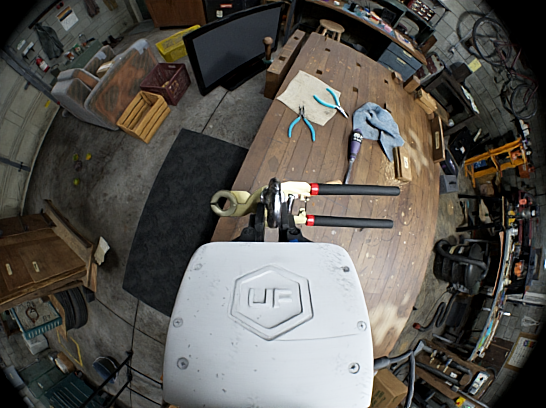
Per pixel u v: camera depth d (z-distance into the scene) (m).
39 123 0.975
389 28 0.793
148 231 1.236
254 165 0.447
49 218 1.051
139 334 1.113
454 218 1.494
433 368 0.781
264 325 0.064
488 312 0.916
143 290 1.175
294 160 0.456
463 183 1.593
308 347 0.053
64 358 0.762
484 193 1.537
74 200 1.191
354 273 0.086
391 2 0.569
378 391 0.911
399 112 0.519
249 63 1.382
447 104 1.403
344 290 0.076
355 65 0.532
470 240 1.321
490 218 1.123
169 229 1.254
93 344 1.003
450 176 1.176
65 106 0.771
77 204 1.192
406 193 0.476
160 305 1.175
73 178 1.212
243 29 0.936
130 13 1.270
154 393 0.999
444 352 0.790
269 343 0.056
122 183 1.261
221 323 0.064
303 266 0.091
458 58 0.654
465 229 1.312
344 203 0.454
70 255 0.997
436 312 1.304
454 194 1.537
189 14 1.231
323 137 0.471
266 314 0.068
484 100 0.755
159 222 1.252
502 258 0.607
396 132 0.461
